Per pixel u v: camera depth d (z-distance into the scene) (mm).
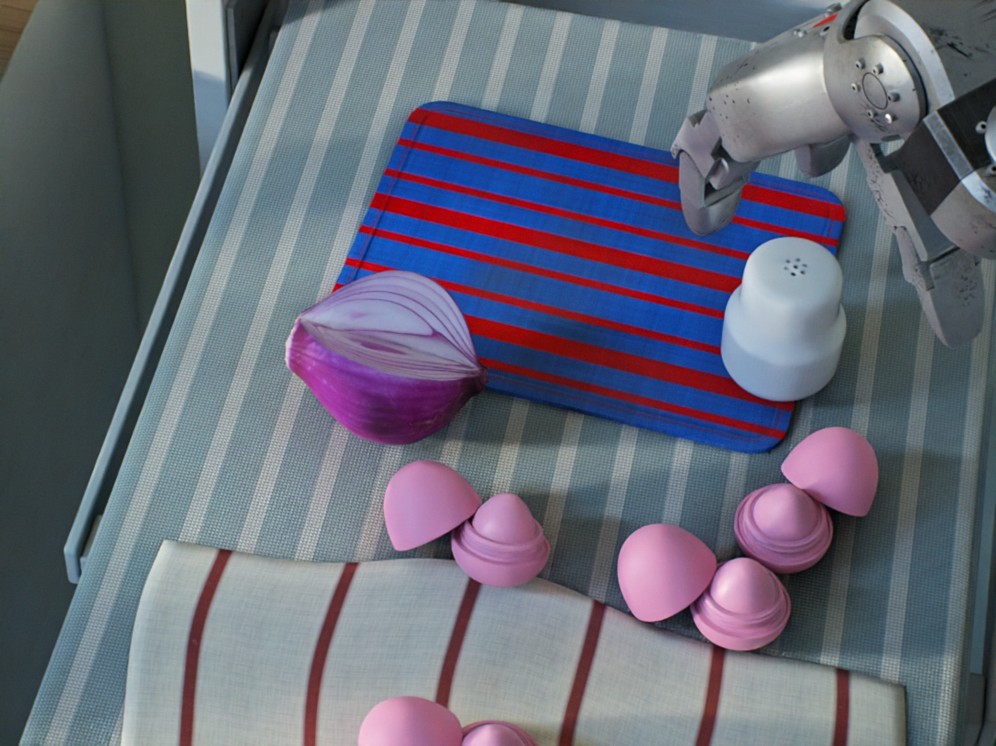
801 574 1028
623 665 995
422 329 1042
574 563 1027
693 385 1085
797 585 1024
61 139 1355
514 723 977
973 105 853
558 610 1010
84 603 1005
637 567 988
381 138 1176
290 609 1006
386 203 1146
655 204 1152
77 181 1399
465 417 1073
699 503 1048
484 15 1232
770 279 1040
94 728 969
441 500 999
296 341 1037
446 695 983
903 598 1022
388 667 991
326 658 992
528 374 1085
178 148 1472
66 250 1401
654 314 1110
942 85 854
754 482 1057
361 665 991
